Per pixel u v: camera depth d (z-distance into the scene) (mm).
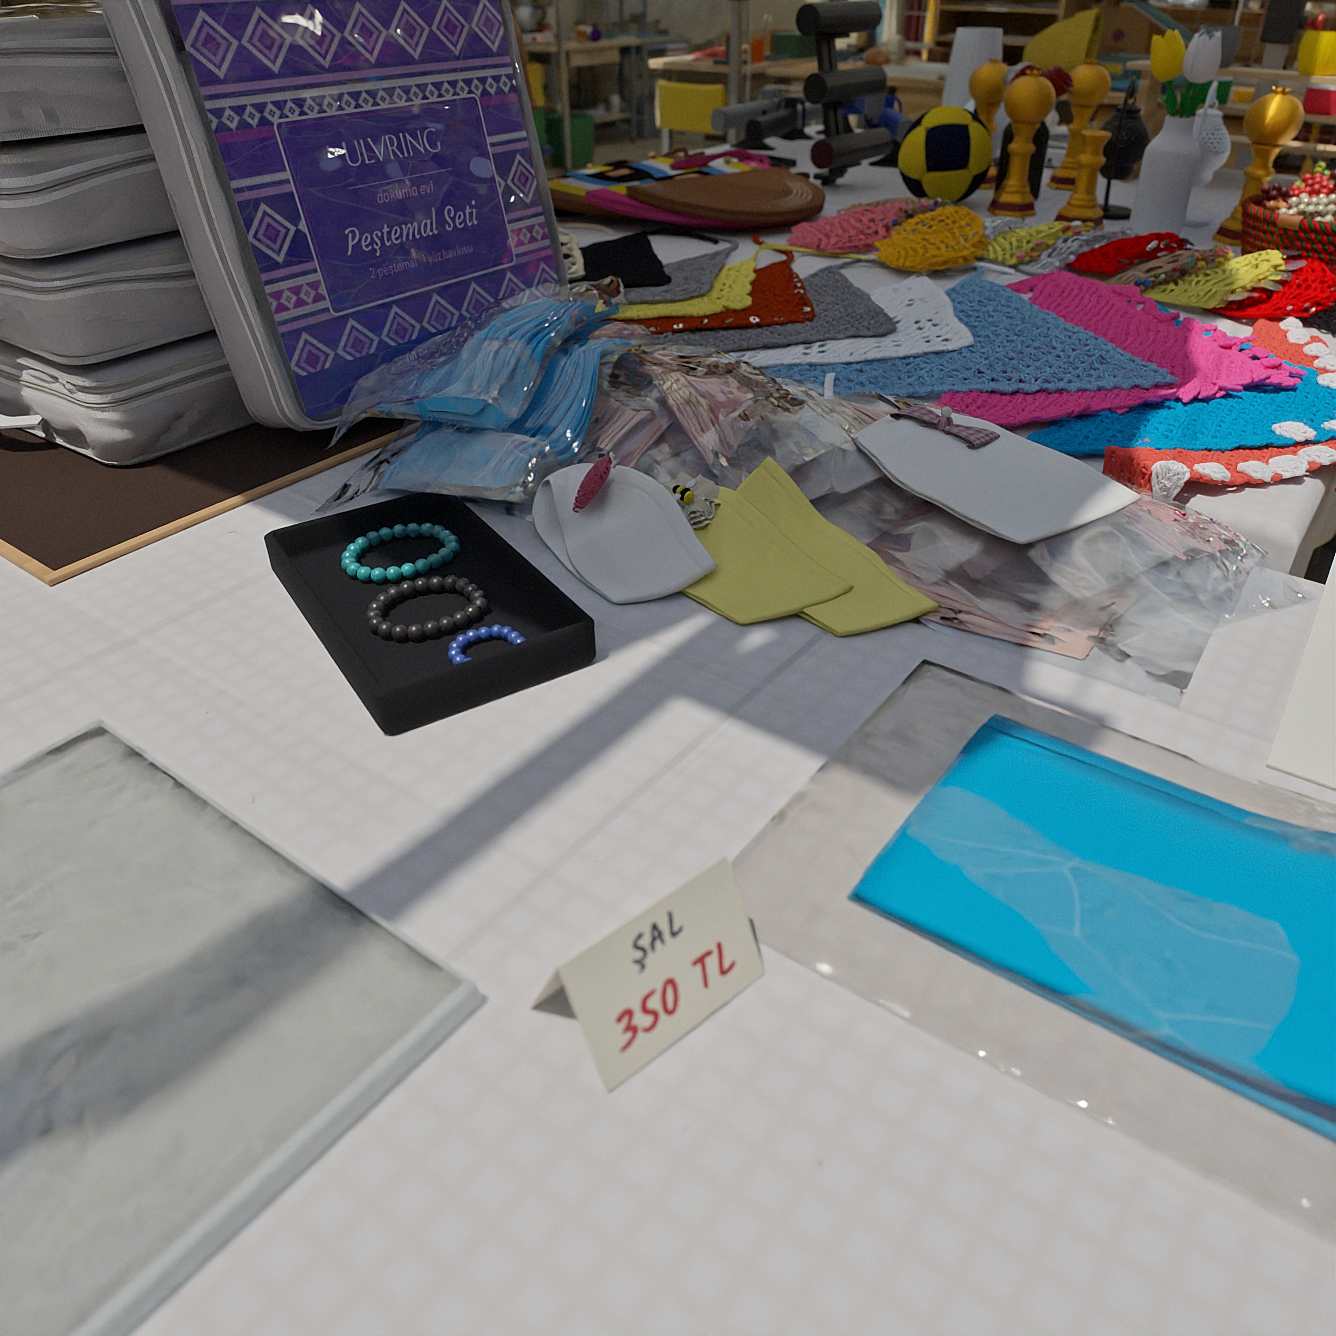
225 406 788
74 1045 342
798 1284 292
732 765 480
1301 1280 290
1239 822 439
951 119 1456
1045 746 486
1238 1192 312
